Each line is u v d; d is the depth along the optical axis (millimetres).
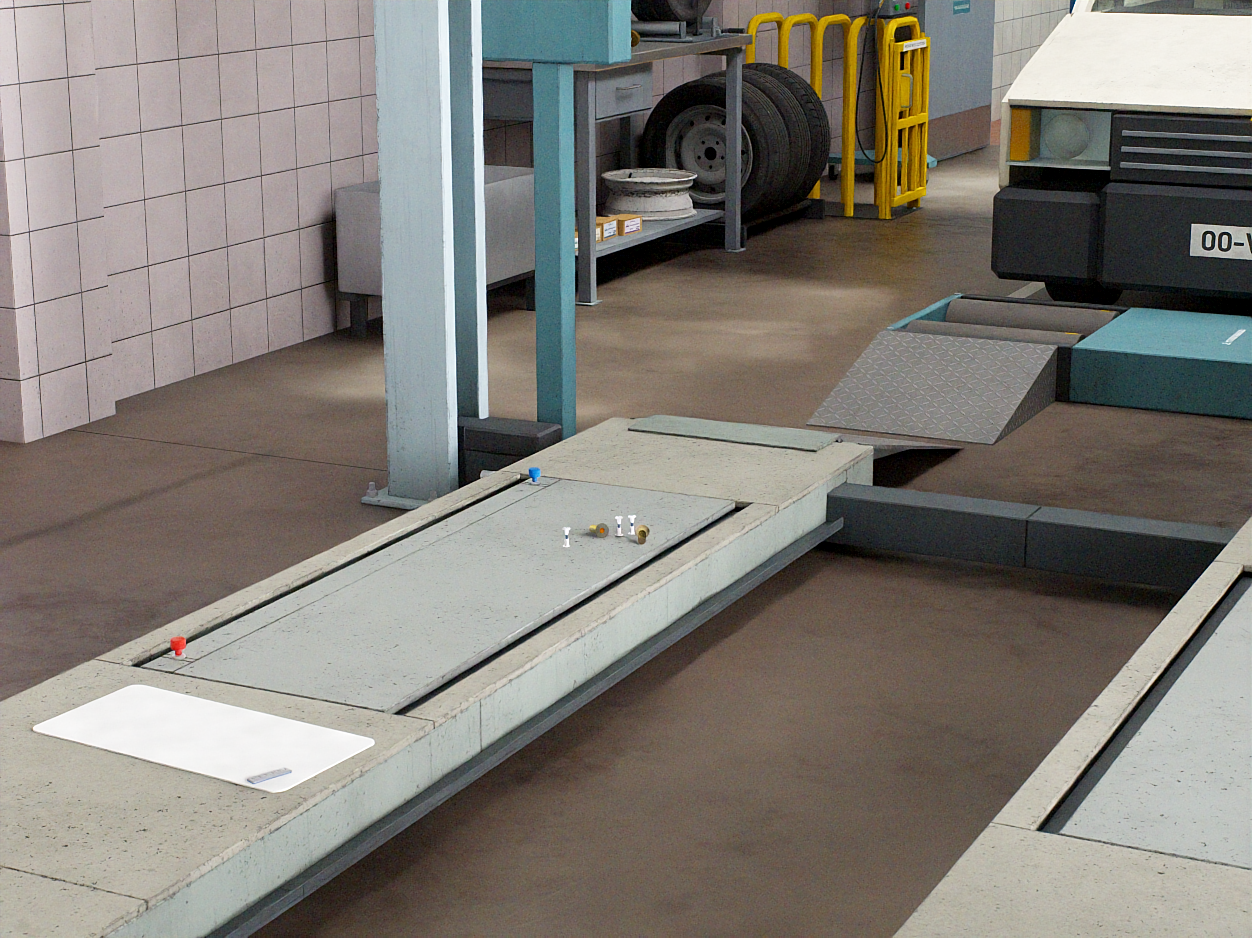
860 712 4336
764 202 9618
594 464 5378
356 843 3559
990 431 6383
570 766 4080
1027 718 4303
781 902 3543
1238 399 6597
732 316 8138
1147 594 5031
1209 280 7240
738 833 3796
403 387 5693
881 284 8749
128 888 3155
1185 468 6077
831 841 3764
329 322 7867
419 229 5569
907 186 11405
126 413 6722
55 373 6459
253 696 3883
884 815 3866
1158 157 7254
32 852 3271
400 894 3575
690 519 4924
